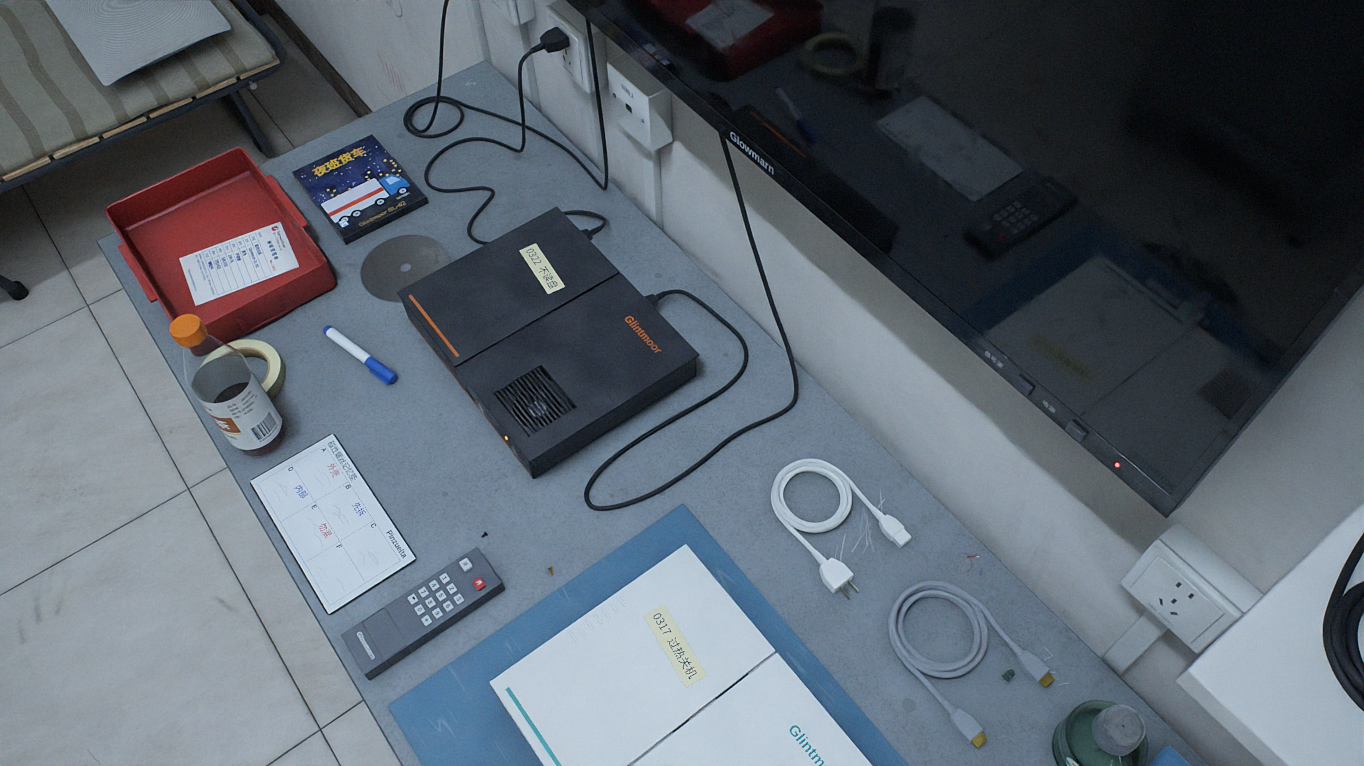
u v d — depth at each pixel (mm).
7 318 2291
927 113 726
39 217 2471
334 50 2510
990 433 1031
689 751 943
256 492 1171
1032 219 695
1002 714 1016
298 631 1861
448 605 1068
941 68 691
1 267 2378
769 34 833
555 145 1493
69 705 1791
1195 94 545
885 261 865
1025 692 1028
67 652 1846
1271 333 585
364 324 1310
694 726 956
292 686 1804
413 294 1265
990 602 1082
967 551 1116
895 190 804
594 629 1012
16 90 2257
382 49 2146
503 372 1195
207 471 2057
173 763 1732
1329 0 464
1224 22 510
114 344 2244
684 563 1051
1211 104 540
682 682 980
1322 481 720
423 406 1236
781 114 880
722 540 1129
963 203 745
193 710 1783
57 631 1869
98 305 2308
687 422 1217
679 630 1009
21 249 2409
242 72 2292
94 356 2226
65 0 2320
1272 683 519
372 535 1137
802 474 1174
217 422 1137
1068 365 744
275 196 1387
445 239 1391
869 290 1077
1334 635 523
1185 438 685
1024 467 1013
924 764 990
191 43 2295
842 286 1118
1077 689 1028
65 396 2167
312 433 1217
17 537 1979
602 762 939
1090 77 595
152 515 2002
